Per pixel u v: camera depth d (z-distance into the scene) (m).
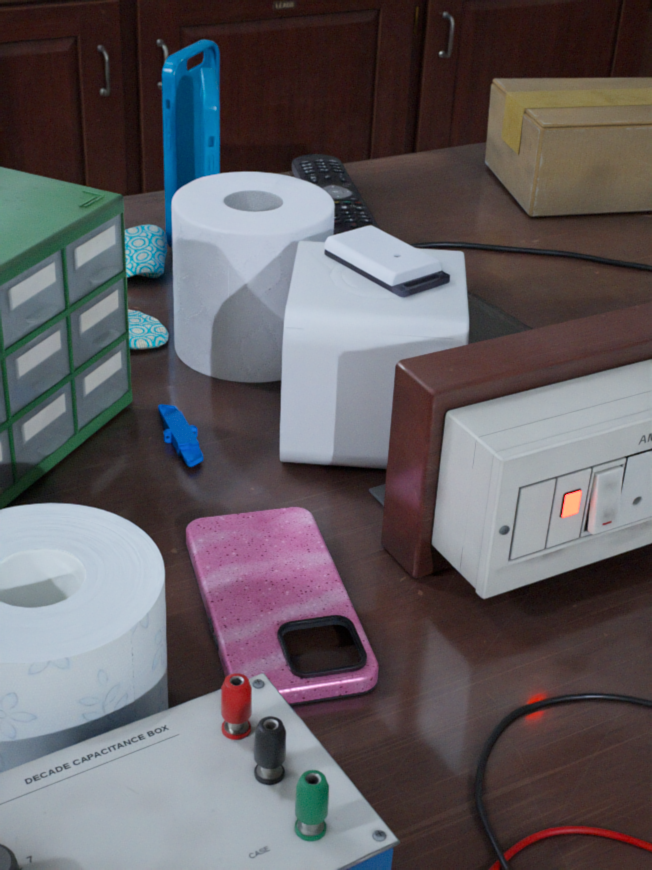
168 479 0.805
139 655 0.551
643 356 0.728
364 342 0.760
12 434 0.756
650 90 1.250
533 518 0.666
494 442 0.646
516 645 0.686
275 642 0.663
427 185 1.257
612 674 0.670
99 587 0.560
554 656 0.680
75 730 0.543
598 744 0.627
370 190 1.239
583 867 0.564
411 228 1.164
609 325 0.736
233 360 0.904
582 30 2.855
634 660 0.680
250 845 0.482
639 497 0.704
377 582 0.727
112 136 2.438
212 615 0.680
